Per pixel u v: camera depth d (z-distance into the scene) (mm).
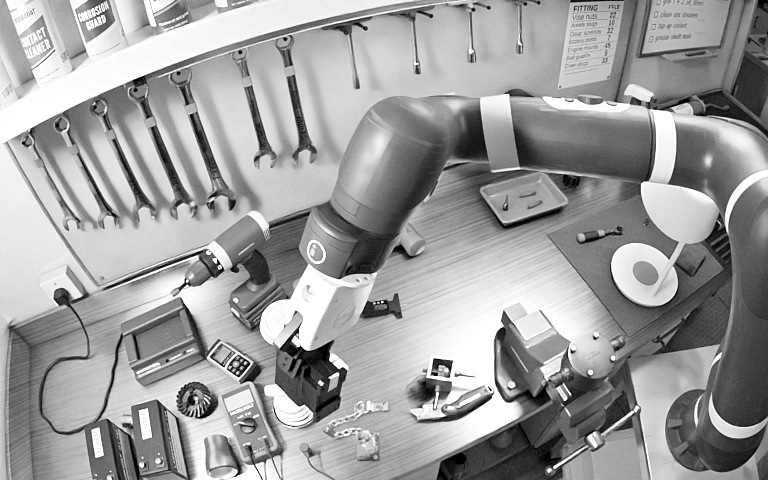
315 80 851
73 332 1002
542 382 755
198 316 1027
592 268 1047
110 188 808
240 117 839
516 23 944
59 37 516
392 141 410
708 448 501
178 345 913
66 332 998
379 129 414
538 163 515
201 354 933
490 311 996
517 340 832
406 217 463
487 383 885
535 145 499
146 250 951
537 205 1193
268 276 987
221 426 847
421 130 409
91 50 527
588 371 646
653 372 942
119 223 893
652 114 454
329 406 594
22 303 891
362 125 430
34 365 932
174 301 981
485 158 547
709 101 1418
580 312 974
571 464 1350
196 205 876
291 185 1005
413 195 436
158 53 521
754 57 2044
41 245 825
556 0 932
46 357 950
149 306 1051
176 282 1056
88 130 706
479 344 944
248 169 929
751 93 2188
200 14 634
